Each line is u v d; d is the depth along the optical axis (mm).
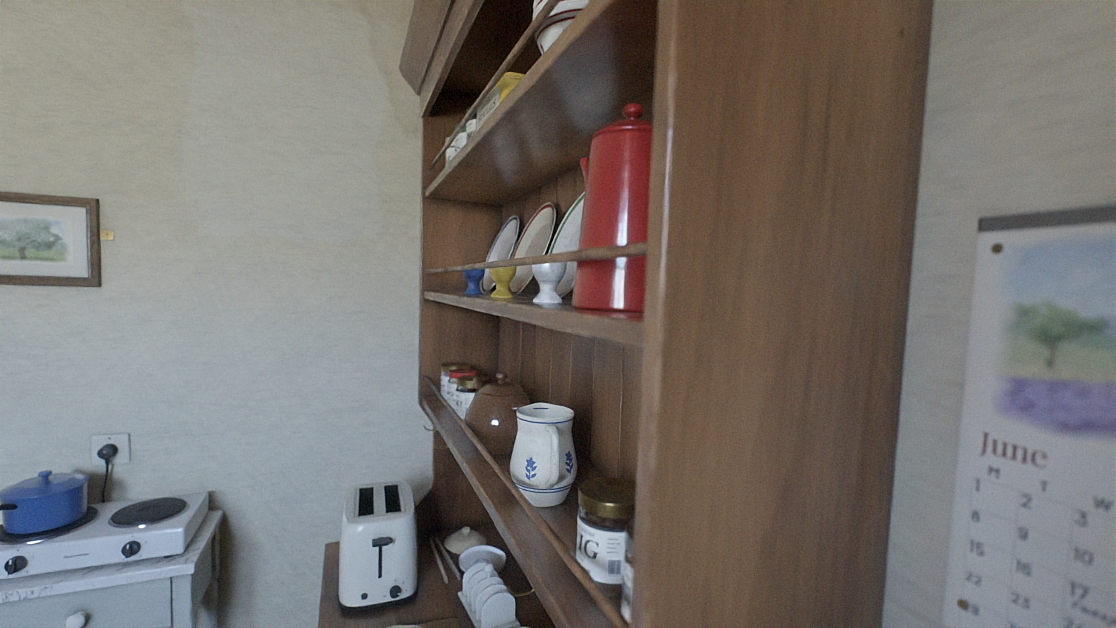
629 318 369
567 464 685
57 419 1328
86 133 1306
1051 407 320
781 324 342
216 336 1451
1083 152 312
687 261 308
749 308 330
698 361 317
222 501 1490
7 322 1275
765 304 335
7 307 1273
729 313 324
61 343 1319
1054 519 319
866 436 384
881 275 376
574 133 718
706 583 334
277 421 1529
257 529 1531
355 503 1124
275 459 1535
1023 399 334
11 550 1103
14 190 1261
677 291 307
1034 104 334
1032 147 335
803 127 335
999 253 346
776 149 328
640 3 387
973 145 367
